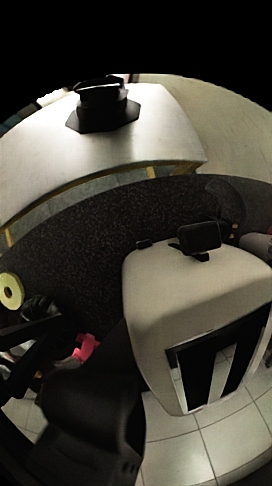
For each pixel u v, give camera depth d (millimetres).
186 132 172
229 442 201
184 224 230
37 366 77
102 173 241
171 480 143
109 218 211
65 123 104
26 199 209
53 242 211
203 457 191
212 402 170
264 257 184
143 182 187
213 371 117
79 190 750
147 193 198
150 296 91
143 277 112
